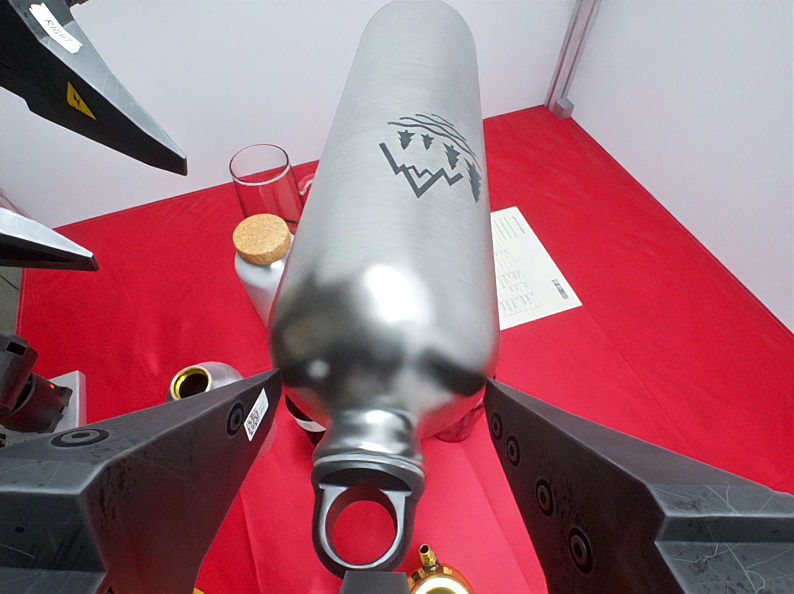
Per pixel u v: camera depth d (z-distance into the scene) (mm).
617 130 754
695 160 635
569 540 88
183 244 656
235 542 437
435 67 211
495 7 666
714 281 629
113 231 670
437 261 131
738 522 63
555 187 737
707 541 64
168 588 84
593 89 774
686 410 520
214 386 374
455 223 147
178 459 83
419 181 152
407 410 128
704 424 510
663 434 504
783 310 583
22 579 63
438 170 160
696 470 73
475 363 132
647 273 636
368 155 162
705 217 650
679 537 64
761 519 62
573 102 831
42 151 577
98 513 63
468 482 472
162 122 610
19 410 436
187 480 87
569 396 529
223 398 102
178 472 84
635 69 680
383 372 121
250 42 572
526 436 108
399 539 112
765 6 490
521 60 766
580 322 588
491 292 147
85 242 657
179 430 83
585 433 90
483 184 184
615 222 693
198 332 572
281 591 414
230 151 688
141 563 75
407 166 156
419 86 195
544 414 103
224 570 423
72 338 564
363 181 152
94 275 622
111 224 678
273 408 132
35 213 642
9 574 64
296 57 611
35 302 595
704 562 61
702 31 565
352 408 128
